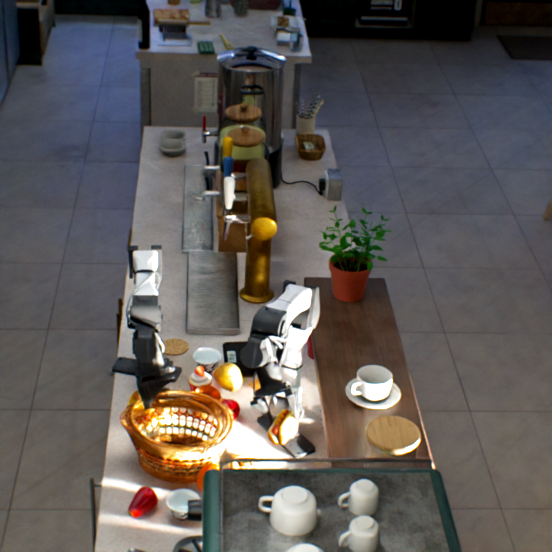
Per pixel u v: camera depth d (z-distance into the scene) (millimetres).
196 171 4674
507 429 4809
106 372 5035
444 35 9053
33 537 4144
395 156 7132
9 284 5634
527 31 9355
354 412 3016
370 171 6927
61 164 6827
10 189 6517
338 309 3451
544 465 4617
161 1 6644
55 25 8980
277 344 2885
